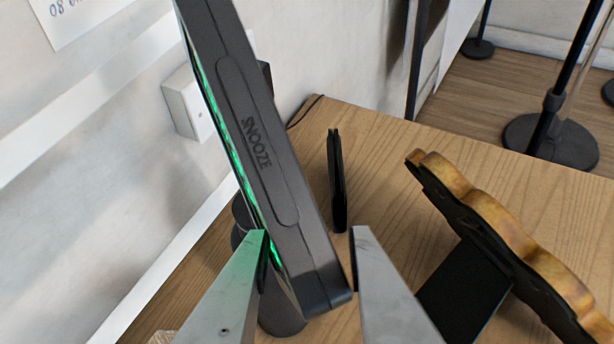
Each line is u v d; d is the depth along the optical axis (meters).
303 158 0.793
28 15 0.384
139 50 0.347
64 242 0.497
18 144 0.285
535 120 1.806
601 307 0.581
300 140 0.823
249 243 0.196
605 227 0.656
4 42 0.374
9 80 0.388
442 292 0.523
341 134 0.824
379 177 0.751
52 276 0.498
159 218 0.630
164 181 0.614
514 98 1.941
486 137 1.804
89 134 0.480
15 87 0.394
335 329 0.589
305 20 0.816
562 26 1.998
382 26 1.199
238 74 0.183
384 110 1.490
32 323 0.494
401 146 0.793
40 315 0.500
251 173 0.183
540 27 2.047
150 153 0.572
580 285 0.343
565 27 1.995
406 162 0.514
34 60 0.401
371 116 0.850
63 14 0.410
